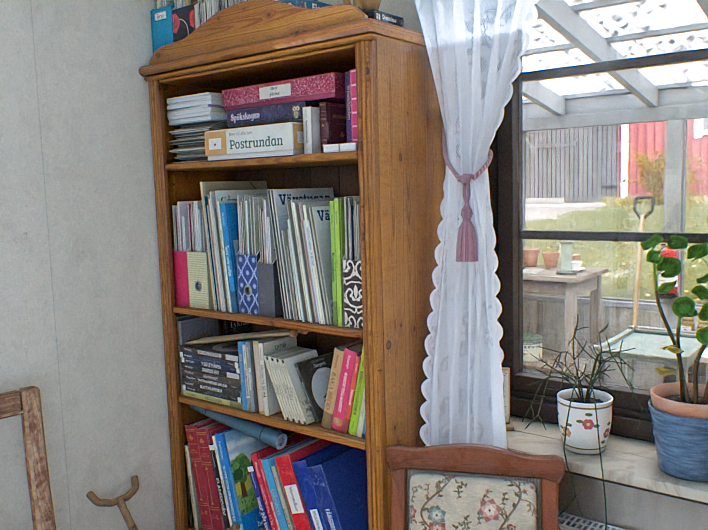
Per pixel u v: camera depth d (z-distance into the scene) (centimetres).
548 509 137.0
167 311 192.6
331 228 155.9
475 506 139.6
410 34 150.3
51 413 172.3
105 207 181.4
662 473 138.3
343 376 159.2
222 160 173.8
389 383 152.8
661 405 135.7
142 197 190.1
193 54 174.9
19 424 166.1
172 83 189.6
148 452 195.3
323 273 158.9
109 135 181.4
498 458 139.9
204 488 194.1
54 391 172.7
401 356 156.0
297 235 162.4
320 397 172.0
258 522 191.0
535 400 172.2
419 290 160.7
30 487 159.8
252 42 162.1
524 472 138.5
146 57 189.1
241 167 181.4
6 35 159.7
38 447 159.9
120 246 185.4
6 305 162.4
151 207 192.5
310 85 161.8
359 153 146.7
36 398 159.6
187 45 176.0
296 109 164.5
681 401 139.4
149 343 194.0
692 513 142.2
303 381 170.1
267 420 173.4
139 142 188.6
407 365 158.1
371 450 153.4
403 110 152.4
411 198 156.4
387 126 148.0
